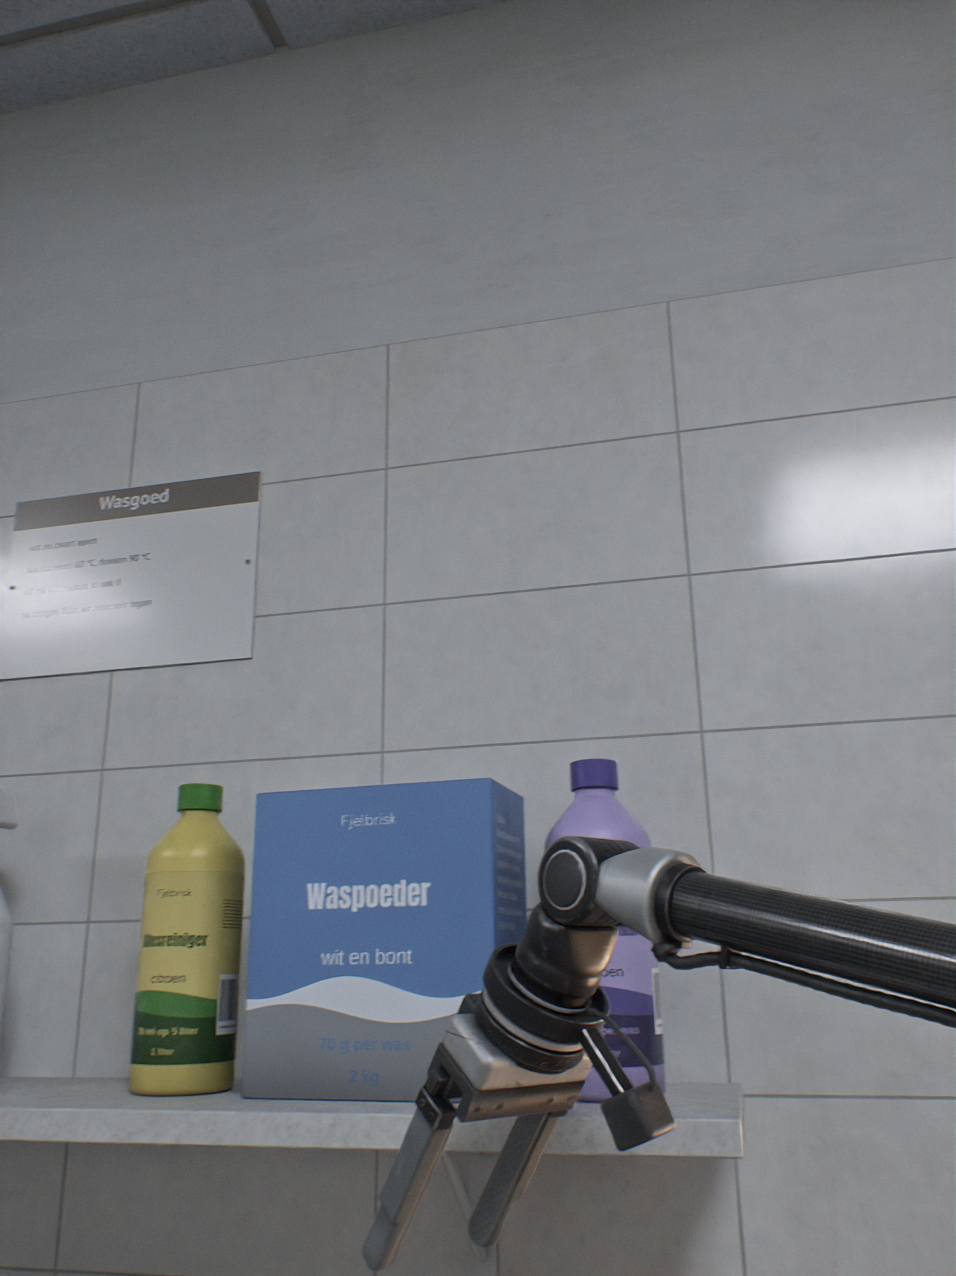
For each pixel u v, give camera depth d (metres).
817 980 0.437
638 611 0.981
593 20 1.208
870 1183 0.804
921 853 0.863
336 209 1.217
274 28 1.288
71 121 1.364
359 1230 0.881
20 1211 0.954
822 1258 0.798
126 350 1.230
